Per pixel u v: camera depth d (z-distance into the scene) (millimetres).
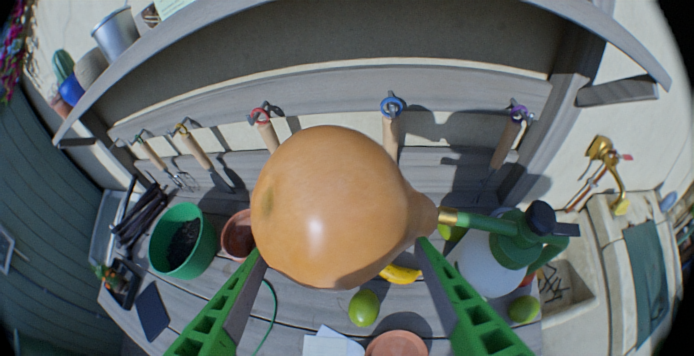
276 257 69
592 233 415
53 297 420
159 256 458
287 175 64
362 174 62
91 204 964
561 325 446
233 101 368
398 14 246
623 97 87
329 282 62
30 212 376
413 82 298
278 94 349
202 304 411
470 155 393
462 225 213
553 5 56
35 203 431
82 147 665
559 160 376
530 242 174
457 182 466
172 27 105
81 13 159
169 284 448
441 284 63
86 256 849
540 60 227
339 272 60
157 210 604
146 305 399
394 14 247
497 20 209
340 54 312
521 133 355
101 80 135
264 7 255
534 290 304
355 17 260
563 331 418
